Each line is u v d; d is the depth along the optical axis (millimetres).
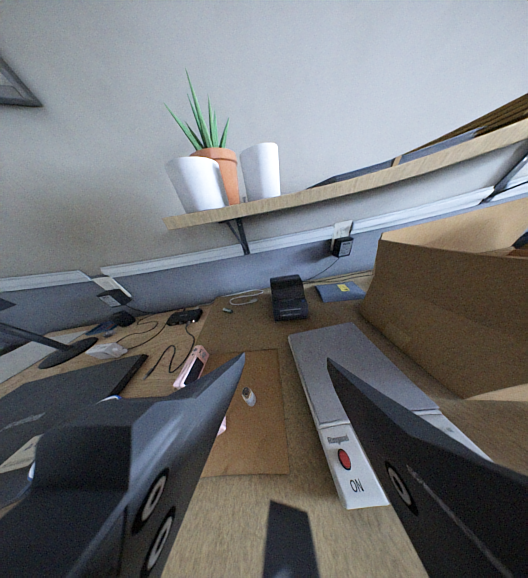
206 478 214
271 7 290
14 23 302
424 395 223
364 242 557
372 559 166
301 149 381
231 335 433
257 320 471
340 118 360
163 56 305
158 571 51
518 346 187
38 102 333
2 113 348
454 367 240
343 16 302
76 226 458
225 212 205
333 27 305
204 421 65
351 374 79
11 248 493
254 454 220
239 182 410
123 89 323
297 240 515
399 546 169
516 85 383
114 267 535
